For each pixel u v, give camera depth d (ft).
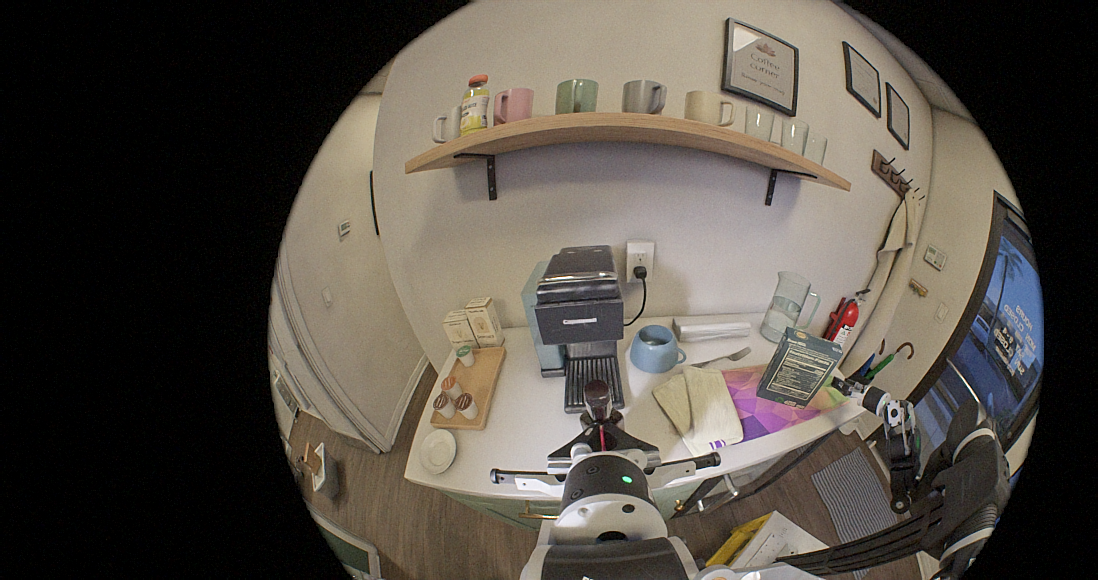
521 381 1.703
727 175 1.732
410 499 2.201
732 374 1.949
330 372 1.297
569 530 0.275
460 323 1.697
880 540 0.594
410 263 1.429
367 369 2.555
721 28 0.654
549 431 1.408
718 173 1.712
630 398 1.699
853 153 1.562
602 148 1.418
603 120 0.860
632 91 0.888
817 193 1.920
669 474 0.502
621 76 1.013
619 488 0.332
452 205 1.311
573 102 0.851
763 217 2.051
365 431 2.120
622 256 2.063
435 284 1.673
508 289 1.973
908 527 0.451
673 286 2.378
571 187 1.569
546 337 1.115
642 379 1.853
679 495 1.777
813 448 2.117
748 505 3.417
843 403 1.712
